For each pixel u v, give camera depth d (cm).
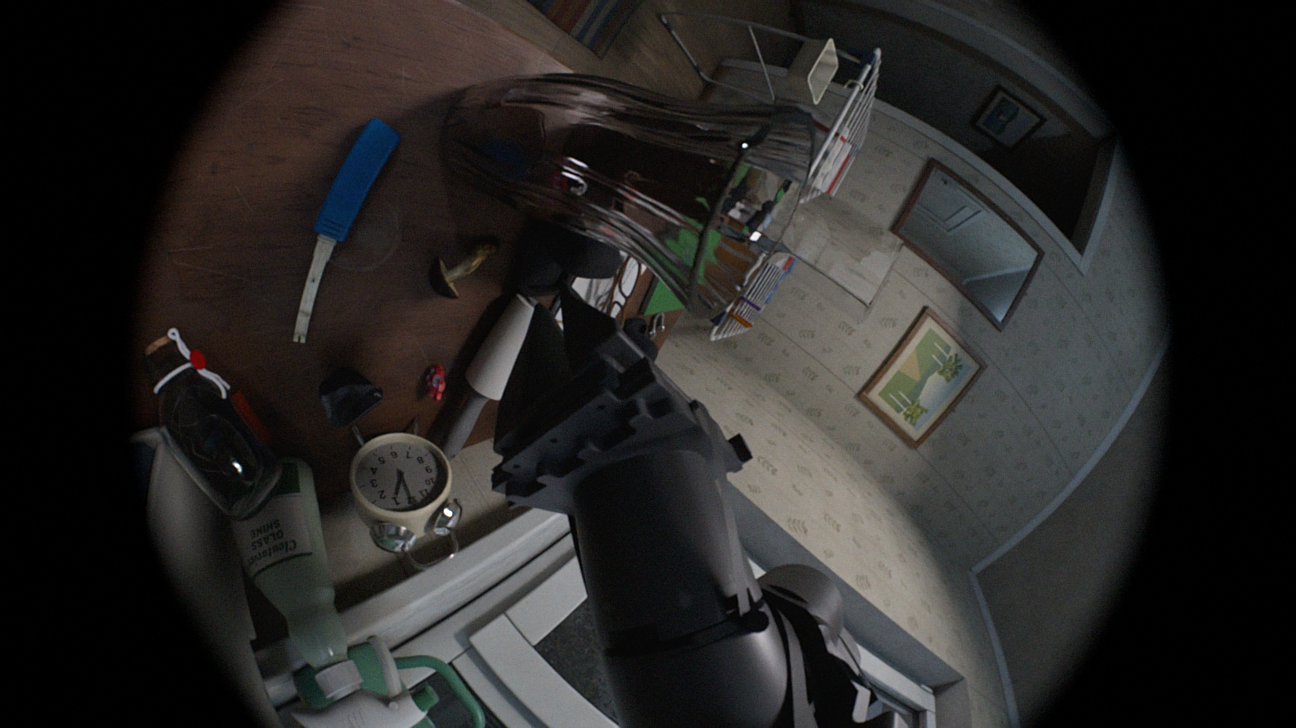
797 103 51.7
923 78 64.2
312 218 7.3
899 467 90.7
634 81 78.3
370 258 12.0
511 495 8.3
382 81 5.7
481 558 21.4
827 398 107.4
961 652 25.9
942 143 51.4
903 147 63.2
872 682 29.0
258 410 7.9
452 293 16.2
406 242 13.5
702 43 76.8
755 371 124.9
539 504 9.3
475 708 11.0
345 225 8.5
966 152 46.0
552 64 11.6
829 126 49.6
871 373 94.4
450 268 17.6
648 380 7.1
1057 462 37.5
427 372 21.4
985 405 63.9
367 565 15.5
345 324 12.6
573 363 8.3
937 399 77.3
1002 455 58.6
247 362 6.5
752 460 66.2
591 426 7.6
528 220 20.4
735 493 55.3
